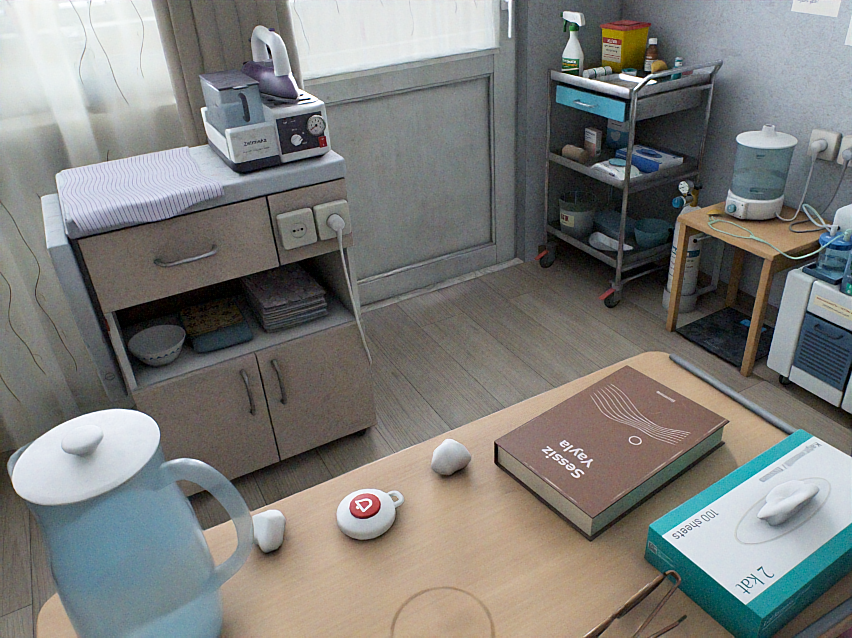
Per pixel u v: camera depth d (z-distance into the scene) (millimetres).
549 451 721
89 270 1445
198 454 1772
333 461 1973
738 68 2278
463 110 2579
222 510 1836
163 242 1493
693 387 851
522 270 2919
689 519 618
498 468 751
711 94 2337
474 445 785
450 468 737
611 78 2422
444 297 2760
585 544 656
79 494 452
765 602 542
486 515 694
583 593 610
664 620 582
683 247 2264
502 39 2501
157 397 1647
